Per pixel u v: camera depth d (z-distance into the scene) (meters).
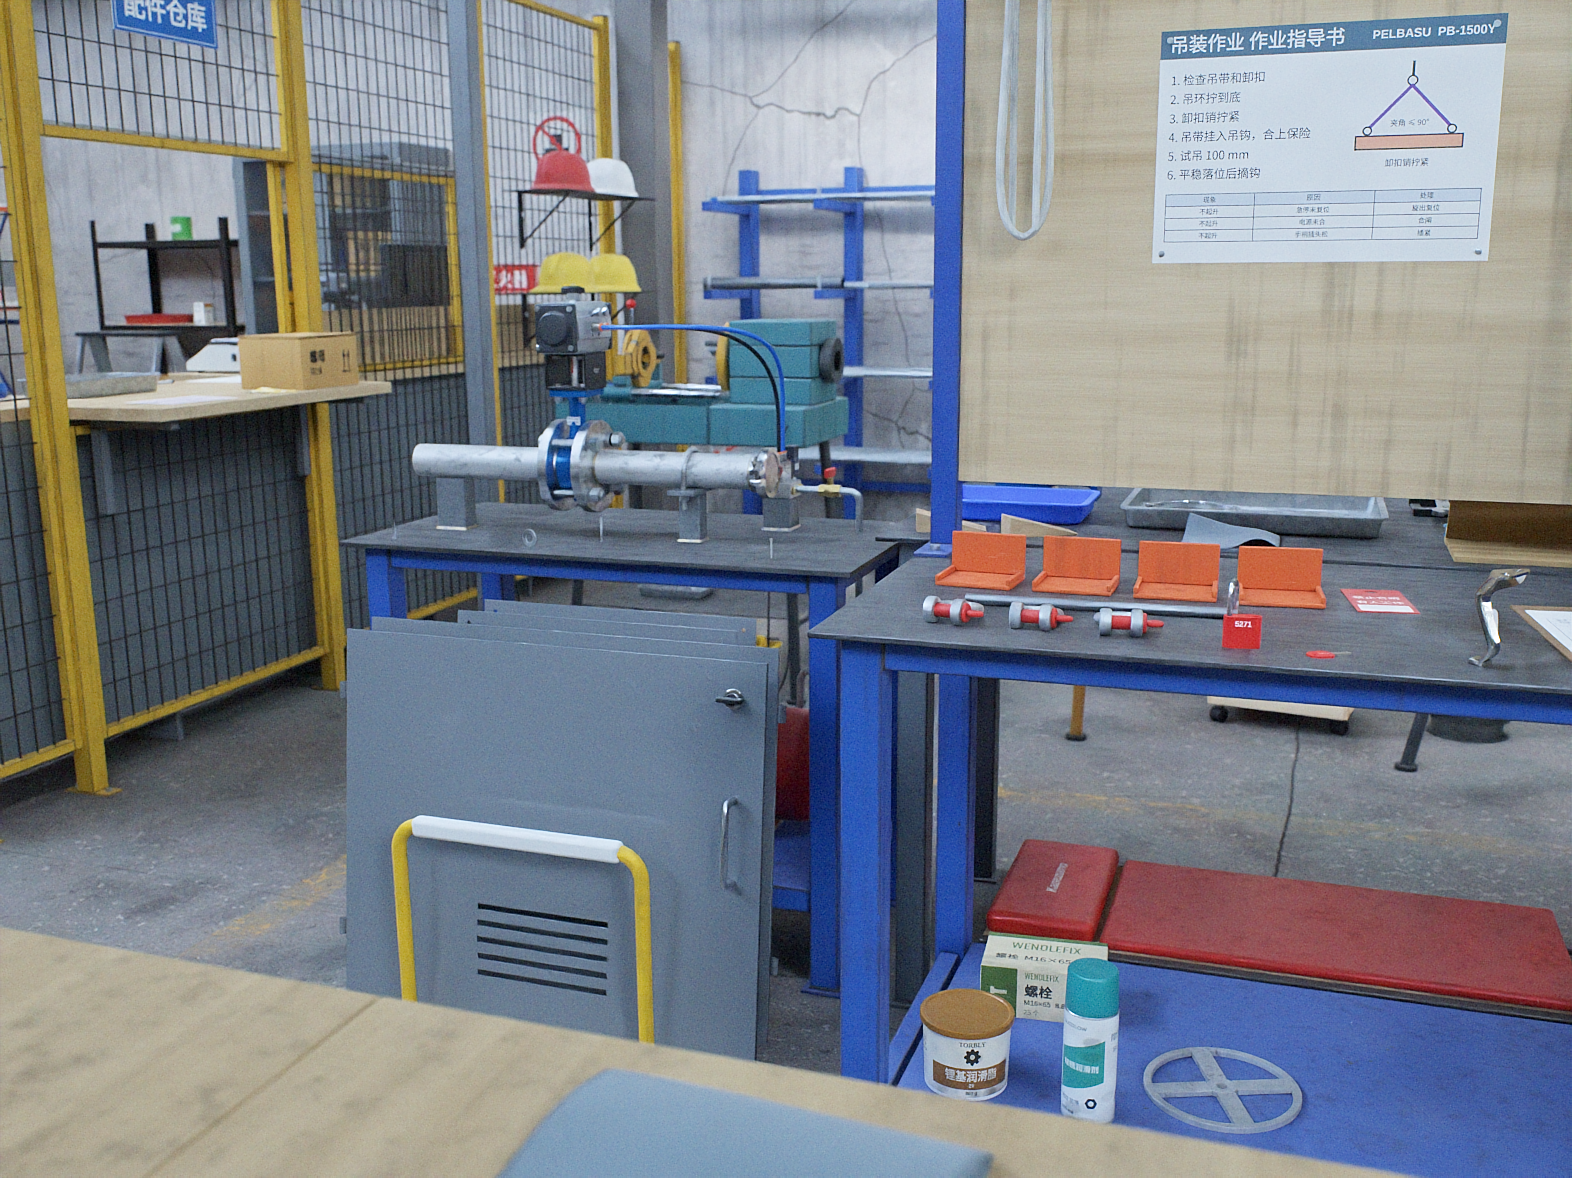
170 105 7.348
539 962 2.228
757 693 2.075
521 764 2.210
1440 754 3.737
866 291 6.366
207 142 3.804
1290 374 1.984
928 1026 1.853
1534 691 1.435
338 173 4.328
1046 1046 1.982
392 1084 0.736
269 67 7.118
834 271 6.395
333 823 3.319
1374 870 3.012
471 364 4.288
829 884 2.470
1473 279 1.887
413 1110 0.713
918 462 5.940
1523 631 1.650
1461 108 1.853
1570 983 2.281
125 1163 0.670
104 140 3.429
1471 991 2.271
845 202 6.052
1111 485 2.092
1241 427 2.018
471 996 2.273
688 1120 0.673
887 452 6.185
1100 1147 0.678
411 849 2.287
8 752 3.386
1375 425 1.961
